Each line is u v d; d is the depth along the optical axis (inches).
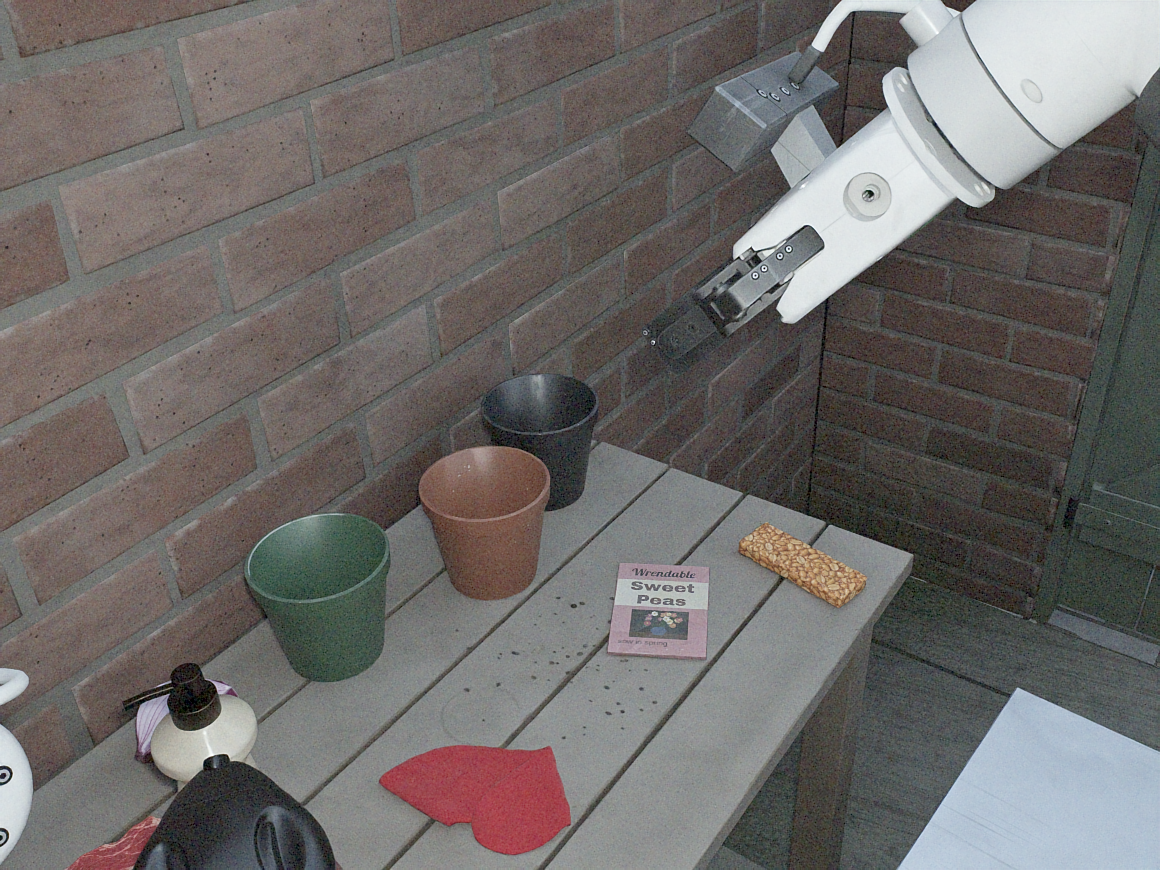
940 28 19.30
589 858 31.43
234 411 37.04
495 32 42.20
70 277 30.81
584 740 35.01
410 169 40.57
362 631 36.53
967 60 18.45
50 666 33.94
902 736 72.72
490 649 38.50
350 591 34.95
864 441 82.72
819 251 20.46
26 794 17.52
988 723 73.43
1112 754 40.84
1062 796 39.35
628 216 53.73
